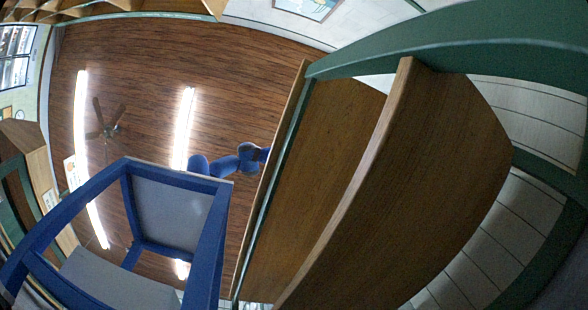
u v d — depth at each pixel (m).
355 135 0.646
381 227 0.199
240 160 1.056
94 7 0.675
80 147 2.014
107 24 1.384
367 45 0.196
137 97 2.074
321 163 0.665
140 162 0.451
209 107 2.375
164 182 0.454
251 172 1.072
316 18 1.349
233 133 2.572
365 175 0.167
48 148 1.660
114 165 0.373
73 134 1.890
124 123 2.158
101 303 0.093
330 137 0.634
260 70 2.307
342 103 0.595
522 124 0.256
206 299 0.187
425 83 0.140
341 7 1.041
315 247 0.212
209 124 2.463
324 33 1.685
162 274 3.543
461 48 0.075
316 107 0.588
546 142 0.171
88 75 1.631
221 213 0.388
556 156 0.135
